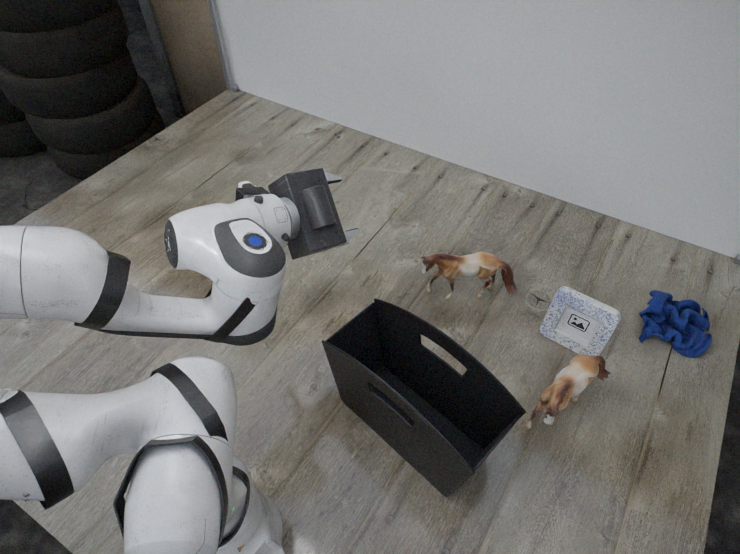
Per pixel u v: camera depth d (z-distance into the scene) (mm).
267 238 697
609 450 957
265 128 1687
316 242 824
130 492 554
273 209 773
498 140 1416
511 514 884
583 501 897
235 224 699
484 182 1488
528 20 1173
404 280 1240
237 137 1654
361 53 1472
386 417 882
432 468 862
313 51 1560
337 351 866
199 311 736
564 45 1167
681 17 1019
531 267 1265
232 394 654
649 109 1159
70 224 1385
